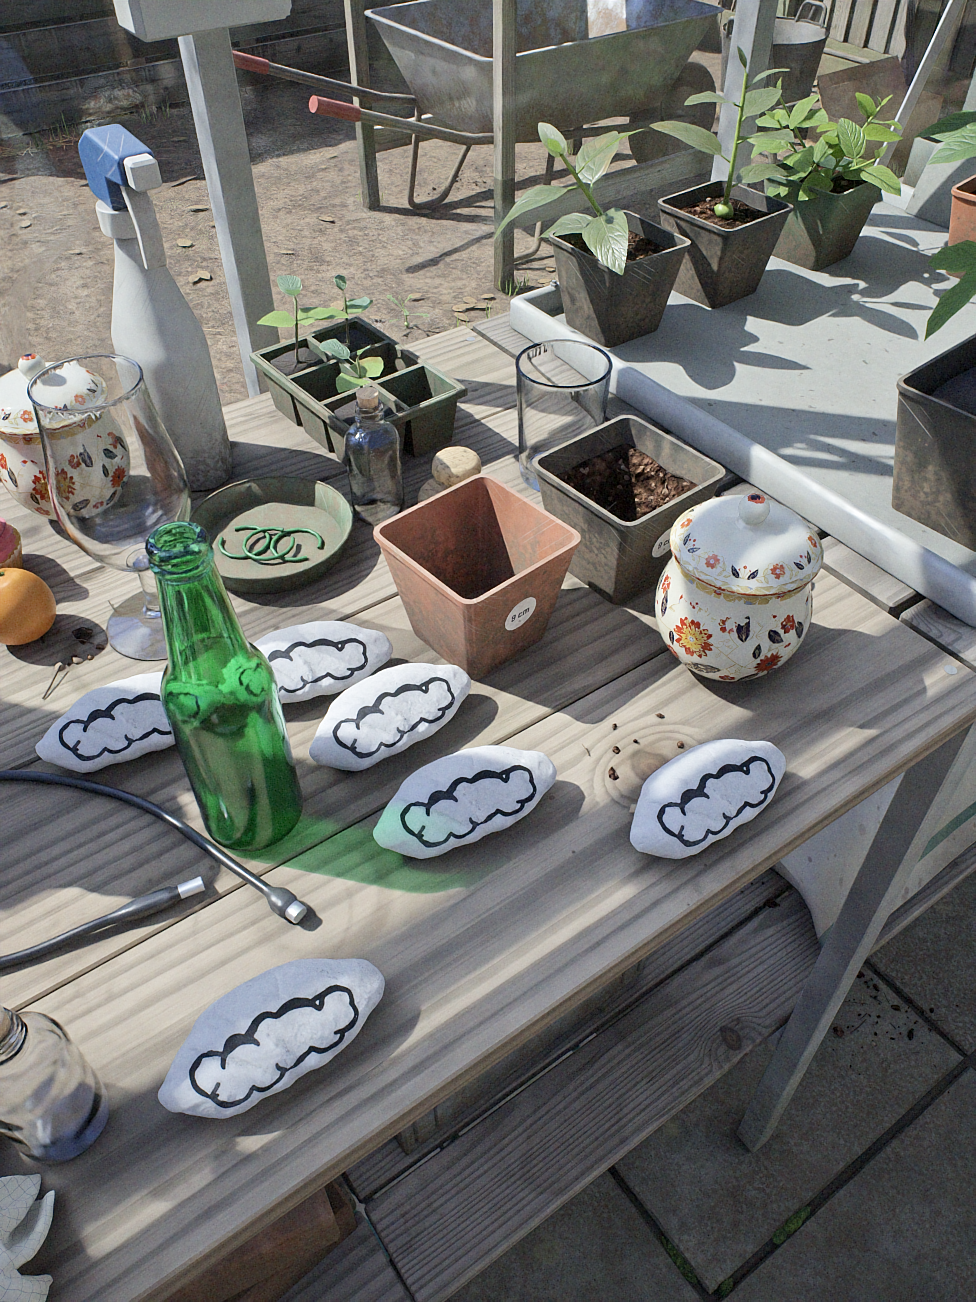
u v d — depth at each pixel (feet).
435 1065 1.490
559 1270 3.582
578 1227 3.679
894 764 1.890
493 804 1.731
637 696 2.016
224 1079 1.391
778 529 1.838
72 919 1.669
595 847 1.761
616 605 2.210
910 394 2.159
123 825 1.803
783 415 2.699
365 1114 1.441
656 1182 3.778
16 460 2.248
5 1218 1.277
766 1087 3.522
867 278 3.287
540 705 2.001
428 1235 2.848
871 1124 3.925
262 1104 1.452
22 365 2.195
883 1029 4.199
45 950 1.610
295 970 1.482
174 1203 1.360
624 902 1.683
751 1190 3.756
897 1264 3.584
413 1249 2.823
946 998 4.296
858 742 1.926
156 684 1.898
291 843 1.773
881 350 2.946
